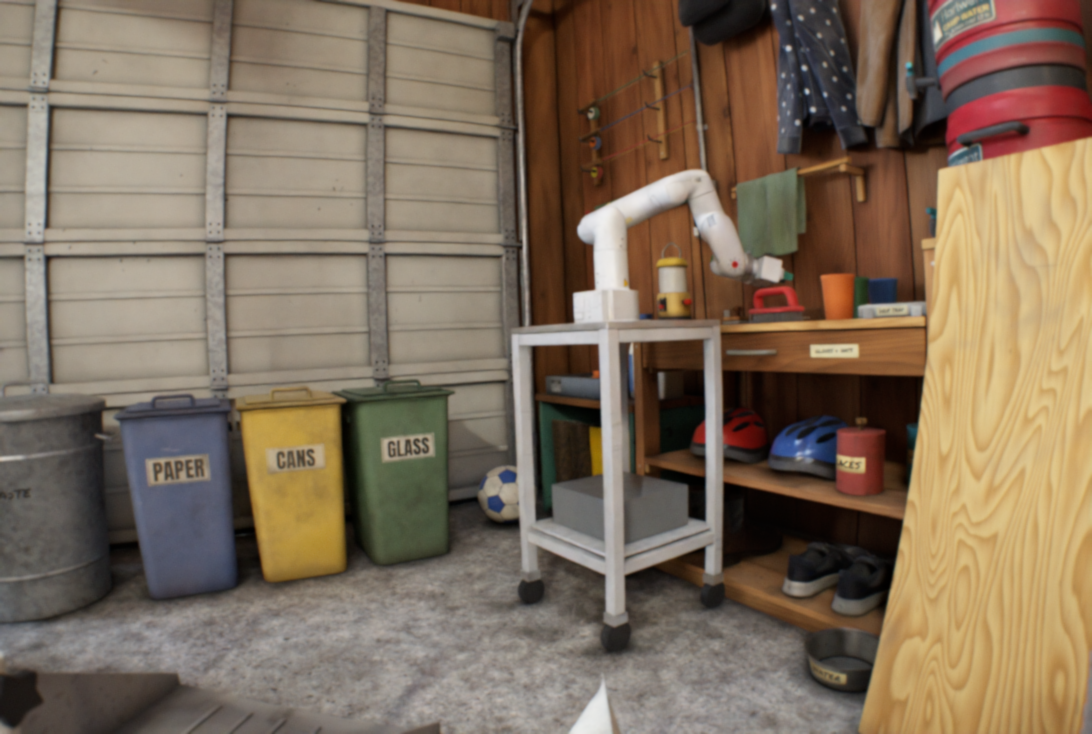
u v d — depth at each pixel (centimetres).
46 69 171.8
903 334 105.6
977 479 82.8
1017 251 83.7
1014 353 81.7
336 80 227.3
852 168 146.3
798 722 93.4
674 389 196.7
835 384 162.5
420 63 244.8
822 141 159.9
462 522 228.8
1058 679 66.3
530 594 152.5
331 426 172.0
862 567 129.7
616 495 123.8
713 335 140.6
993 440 81.9
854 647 111.6
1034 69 85.2
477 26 255.9
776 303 179.8
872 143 146.2
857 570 128.7
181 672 112.5
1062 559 69.8
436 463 189.5
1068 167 78.3
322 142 225.6
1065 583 68.7
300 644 128.6
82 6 178.0
